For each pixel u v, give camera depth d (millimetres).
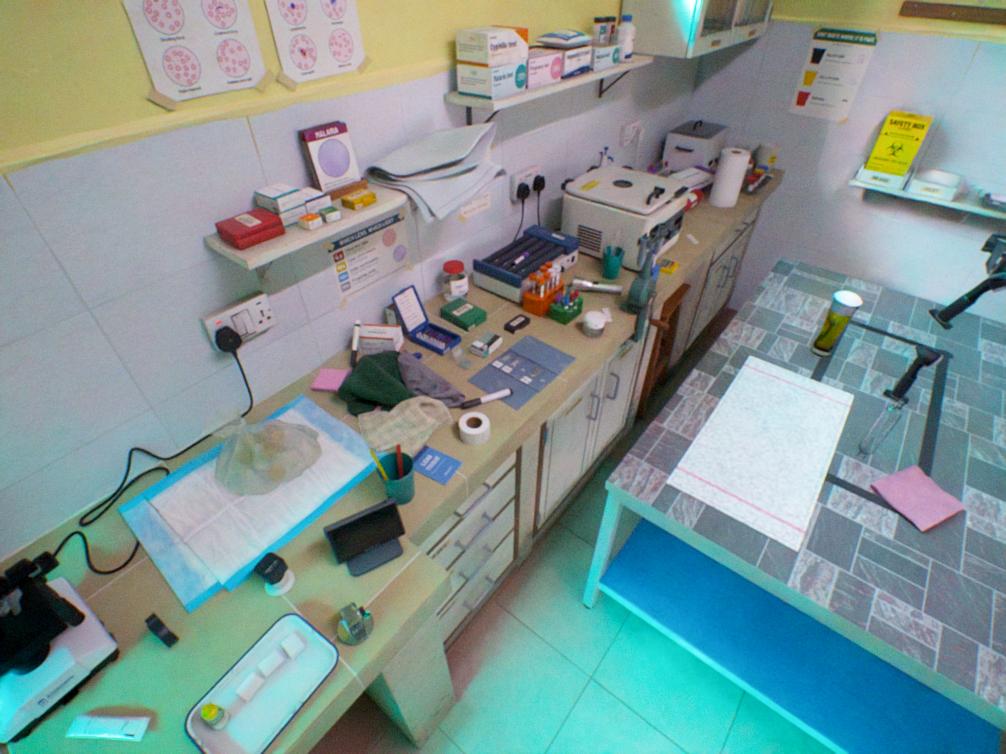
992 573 1048
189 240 968
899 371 1562
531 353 1385
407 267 1479
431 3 1182
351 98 1114
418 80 1235
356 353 1342
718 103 2576
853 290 1935
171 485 1040
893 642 947
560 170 1920
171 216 925
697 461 1290
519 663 1588
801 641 1412
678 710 1482
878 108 2177
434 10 1197
